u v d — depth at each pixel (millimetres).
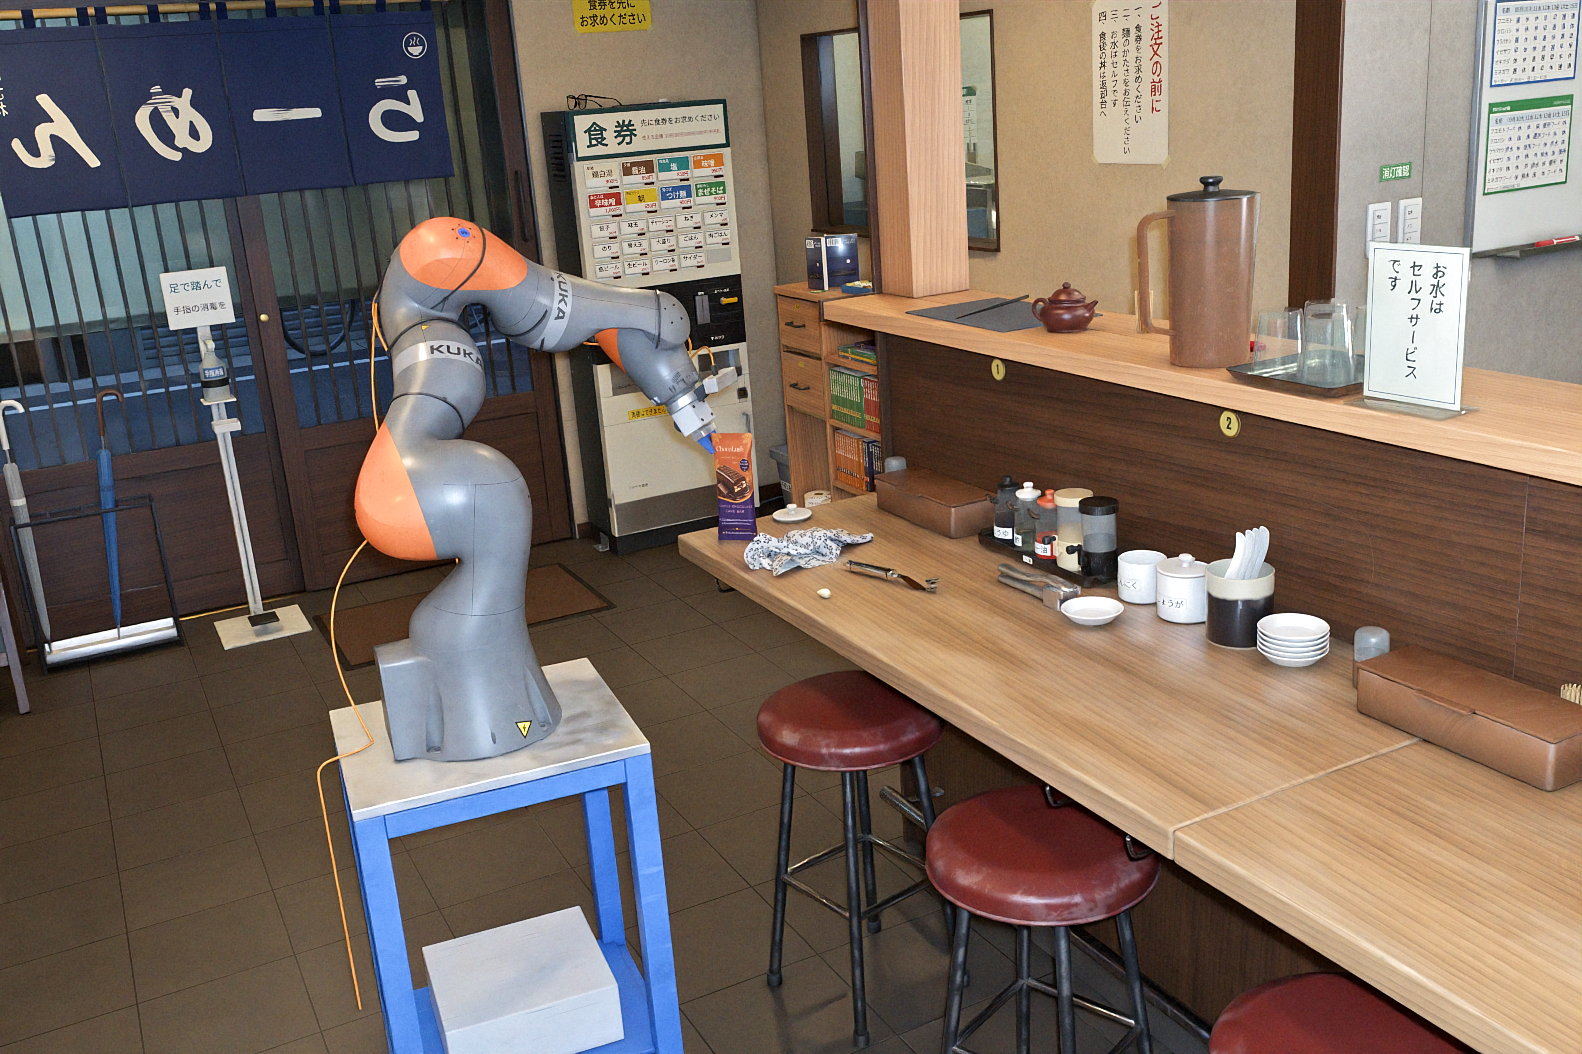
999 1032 2589
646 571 5222
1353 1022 1636
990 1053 2536
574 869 3242
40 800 3778
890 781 3536
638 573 5207
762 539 2470
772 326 5858
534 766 2066
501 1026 2206
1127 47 3755
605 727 2176
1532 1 3378
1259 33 3358
